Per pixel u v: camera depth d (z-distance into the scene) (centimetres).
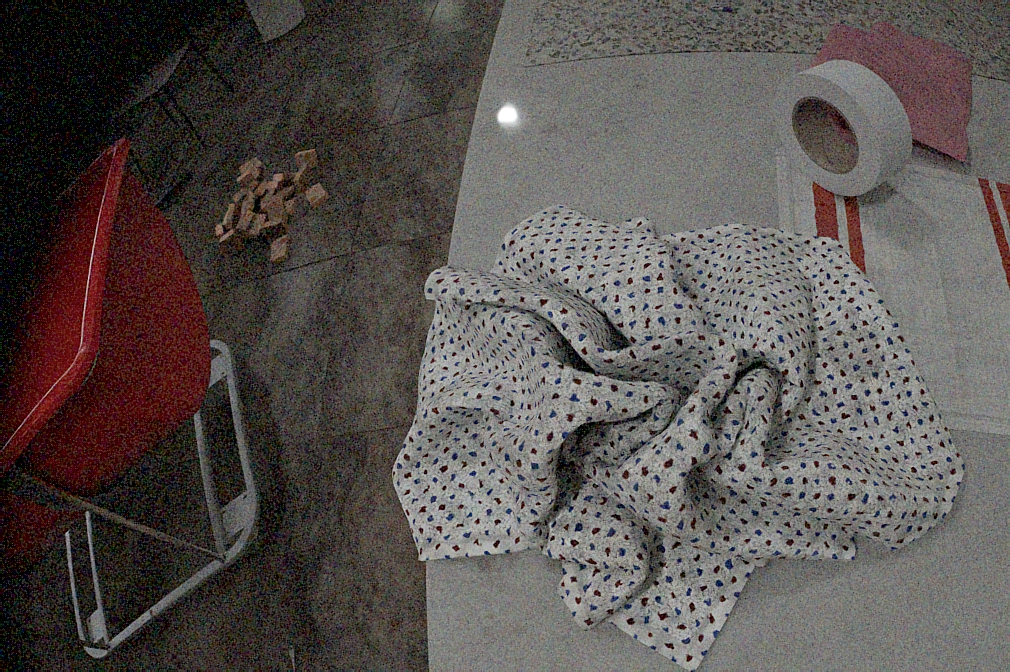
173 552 136.8
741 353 39.1
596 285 39.8
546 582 39.2
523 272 43.6
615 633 38.5
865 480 36.9
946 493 40.1
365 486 143.3
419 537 39.3
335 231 163.4
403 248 161.2
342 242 162.2
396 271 159.1
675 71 51.4
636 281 39.1
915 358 43.7
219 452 144.5
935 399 43.0
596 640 38.4
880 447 41.1
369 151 172.6
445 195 166.4
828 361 42.1
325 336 153.7
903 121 39.0
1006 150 50.6
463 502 39.8
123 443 75.6
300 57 193.3
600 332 37.8
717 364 35.2
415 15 197.4
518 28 53.8
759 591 39.4
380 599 136.7
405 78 183.8
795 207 46.9
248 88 189.3
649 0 55.1
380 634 134.7
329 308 156.1
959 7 58.2
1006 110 52.5
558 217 43.2
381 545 139.9
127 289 72.0
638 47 52.3
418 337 153.7
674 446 32.5
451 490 40.0
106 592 132.3
